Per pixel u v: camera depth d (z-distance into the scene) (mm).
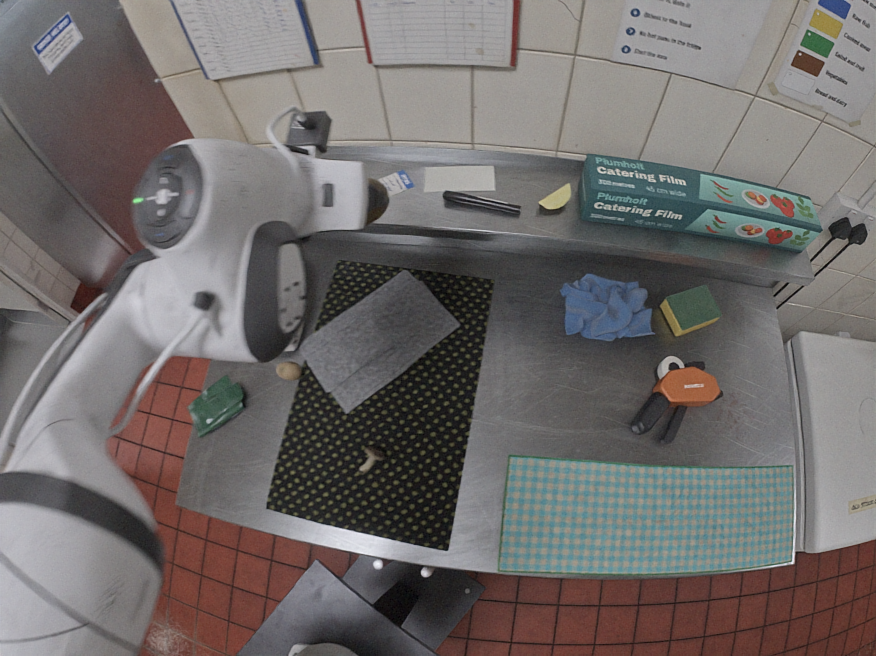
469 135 717
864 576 1225
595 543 718
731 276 909
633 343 875
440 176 745
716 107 556
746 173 664
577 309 872
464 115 676
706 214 627
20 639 74
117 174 1300
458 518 751
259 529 747
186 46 539
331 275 970
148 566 159
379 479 781
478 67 583
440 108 667
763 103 518
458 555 723
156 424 1708
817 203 670
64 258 1599
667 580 1384
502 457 794
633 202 635
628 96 584
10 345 1928
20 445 151
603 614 1353
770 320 883
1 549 94
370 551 730
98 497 147
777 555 666
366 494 770
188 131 1676
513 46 530
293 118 410
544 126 674
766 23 391
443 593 1410
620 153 698
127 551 148
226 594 1410
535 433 810
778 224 607
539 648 1316
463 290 936
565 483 767
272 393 860
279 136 750
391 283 945
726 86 511
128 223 1421
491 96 632
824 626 1169
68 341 1906
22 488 120
